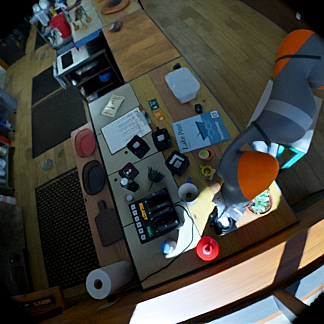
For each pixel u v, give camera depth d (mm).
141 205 868
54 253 2032
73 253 1979
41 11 2966
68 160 2480
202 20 2909
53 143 2657
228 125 963
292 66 418
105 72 2415
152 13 3340
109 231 1056
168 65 1226
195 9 3082
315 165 1713
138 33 1454
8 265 1725
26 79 3616
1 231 1863
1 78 4080
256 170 454
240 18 2731
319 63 387
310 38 381
